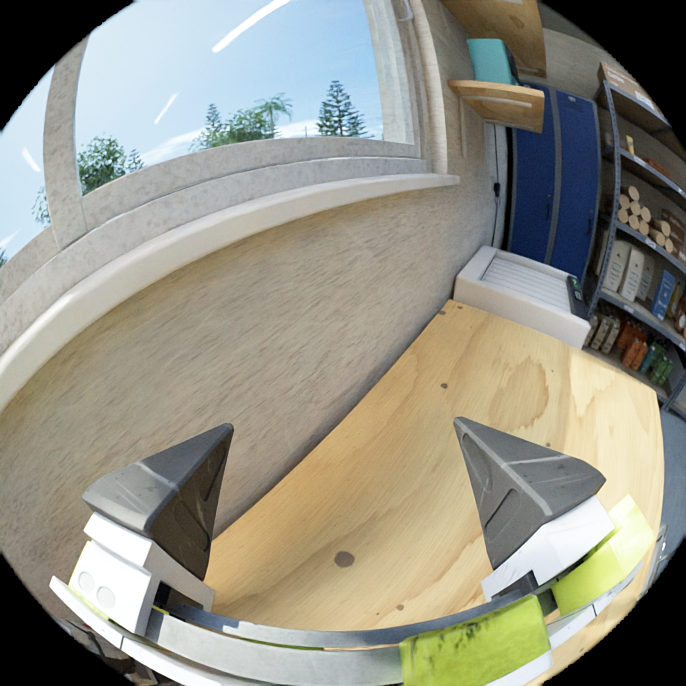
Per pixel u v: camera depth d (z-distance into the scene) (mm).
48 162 52
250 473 288
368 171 312
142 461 57
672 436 475
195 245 138
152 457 61
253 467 289
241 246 187
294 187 238
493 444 68
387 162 334
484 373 423
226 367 216
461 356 465
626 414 262
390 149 343
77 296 87
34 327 70
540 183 995
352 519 266
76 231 104
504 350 462
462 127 423
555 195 967
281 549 237
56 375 94
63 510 89
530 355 440
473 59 247
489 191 804
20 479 53
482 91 299
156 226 153
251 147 191
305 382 314
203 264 168
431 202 416
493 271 724
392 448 339
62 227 92
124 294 112
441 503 265
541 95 201
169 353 168
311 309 277
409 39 228
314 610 172
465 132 441
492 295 596
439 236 495
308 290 264
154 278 125
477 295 627
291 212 185
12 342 68
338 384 376
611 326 1077
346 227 272
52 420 92
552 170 885
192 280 165
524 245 1303
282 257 223
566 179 850
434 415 373
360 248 305
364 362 415
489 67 239
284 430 314
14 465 50
